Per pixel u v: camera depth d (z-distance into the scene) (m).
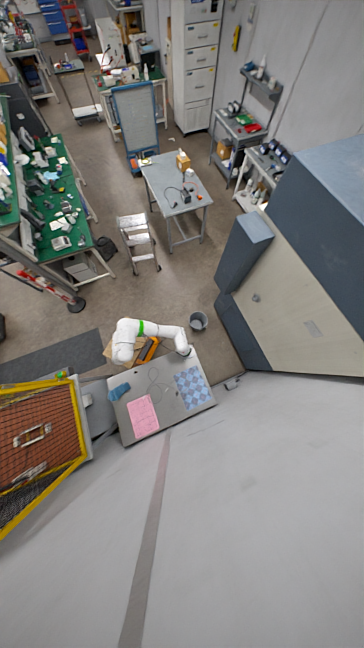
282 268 0.933
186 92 3.107
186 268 2.650
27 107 2.266
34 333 2.310
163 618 0.299
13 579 0.516
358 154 0.657
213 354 2.219
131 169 3.152
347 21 1.492
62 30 5.230
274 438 0.653
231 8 2.372
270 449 0.604
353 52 1.528
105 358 2.198
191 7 2.361
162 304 2.451
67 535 0.607
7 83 2.068
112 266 2.662
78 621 0.346
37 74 4.133
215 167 3.442
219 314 2.258
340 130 1.805
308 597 0.256
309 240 0.731
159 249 2.769
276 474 0.493
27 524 0.789
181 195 2.044
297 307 0.935
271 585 0.284
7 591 0.483
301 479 0.446
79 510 0.727
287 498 0.413
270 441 0.646
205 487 0.558
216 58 2.875
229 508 0.451
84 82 4.622
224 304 1.953
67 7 4.221
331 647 0.211
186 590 0.324
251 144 2.910
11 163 1.609
